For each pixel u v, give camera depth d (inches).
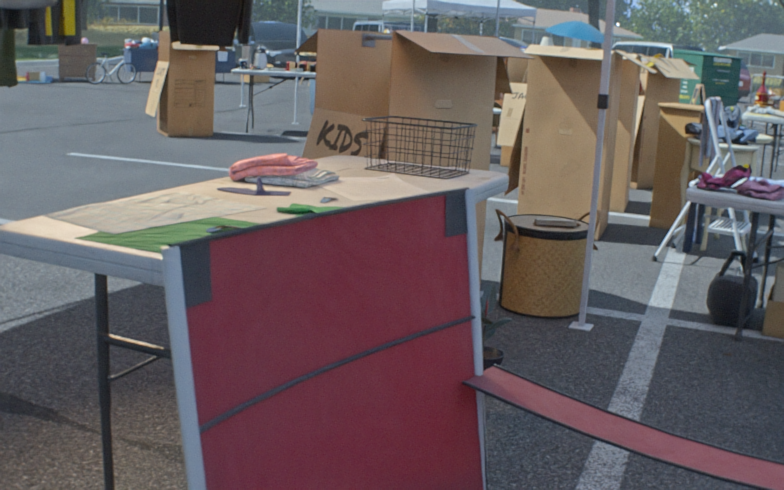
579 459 100.28
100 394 77.34
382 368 46.28
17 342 125.95
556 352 136.67
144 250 61.70
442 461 49.60
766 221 265.71
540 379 124.96
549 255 151.29
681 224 229.80
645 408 116.00
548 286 152.48
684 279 186.98
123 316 141.32
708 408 116.73
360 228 42.91
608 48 139.44
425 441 48.77
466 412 50.65
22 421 100.32
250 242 36.40
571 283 153.51
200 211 76.18
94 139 371.96
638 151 310.87
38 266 167.62
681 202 228.97
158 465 92.78
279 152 355.98
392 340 46.64
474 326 50.44
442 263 48.59
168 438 99.38
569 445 103.89
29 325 133.68
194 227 69.80
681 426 110.52
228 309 35.68
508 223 155.02
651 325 153.01
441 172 108.13
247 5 156.19
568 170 219.55
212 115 397.56
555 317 153.79
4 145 341.33
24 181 261.14
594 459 100.41
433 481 49.10
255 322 37.51
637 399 119.03
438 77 142.74
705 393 122.14
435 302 48.59
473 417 50.98
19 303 144.11
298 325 40.52
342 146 148.62
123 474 90.14
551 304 153.21
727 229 195.49
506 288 156.92
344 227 41.85
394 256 45.64
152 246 62.70
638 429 47.53
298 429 41.26
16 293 149.48
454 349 49.83
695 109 231.04
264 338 38.33
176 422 103.76
